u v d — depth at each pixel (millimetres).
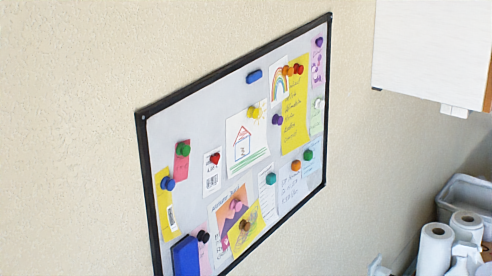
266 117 1314
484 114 2925
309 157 1489
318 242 1728
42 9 809
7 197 840
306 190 1547
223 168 1233
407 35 1613
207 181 1198
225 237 1305
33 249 901
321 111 1517
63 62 859
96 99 926
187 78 1085
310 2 1359
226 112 1192
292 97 1383
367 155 1857
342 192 1774
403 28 1612
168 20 1008
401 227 2317
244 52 1205
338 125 1637
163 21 1000
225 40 1146
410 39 1613
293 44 1329
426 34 1582
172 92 1063
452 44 1553
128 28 942
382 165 1982
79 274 992
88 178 954
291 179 1480
